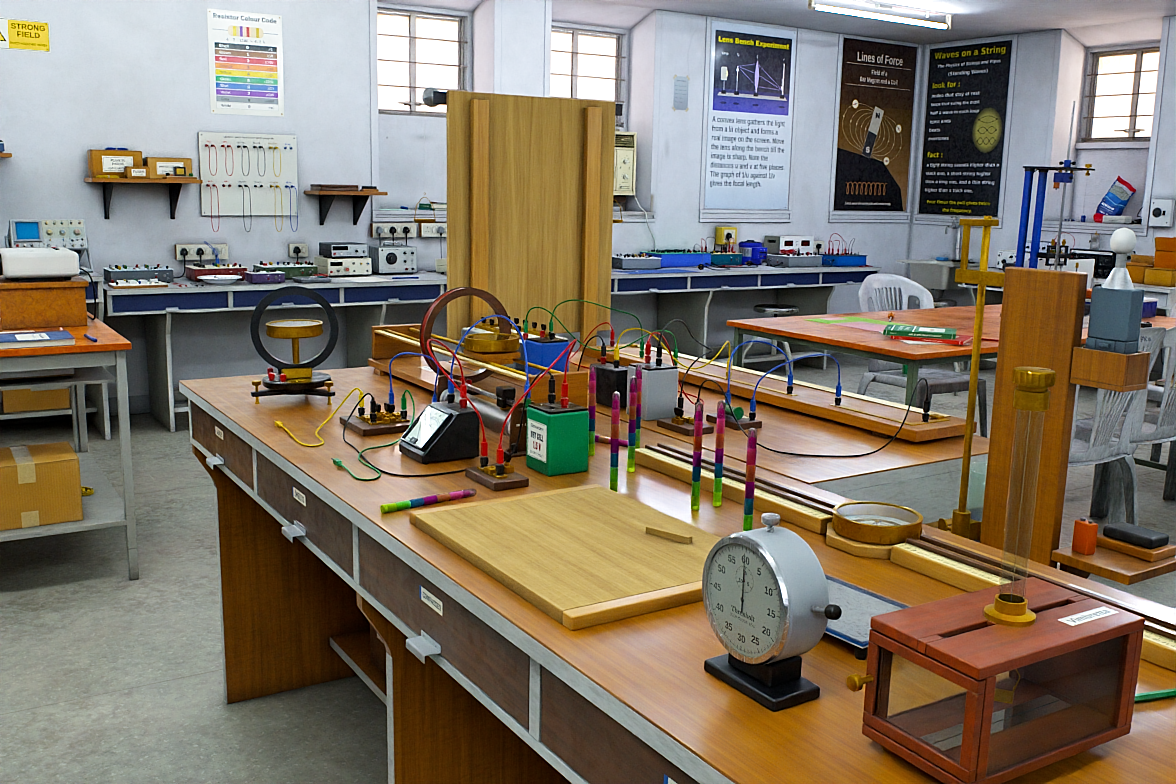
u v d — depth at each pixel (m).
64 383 3.267
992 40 8.004
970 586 1.246
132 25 5.524
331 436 1.953
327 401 2.263
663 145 7.390
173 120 5.708
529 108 2.839
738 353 4.158
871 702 0.879
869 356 3.587
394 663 1.649
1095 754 0.888
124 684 2.719
